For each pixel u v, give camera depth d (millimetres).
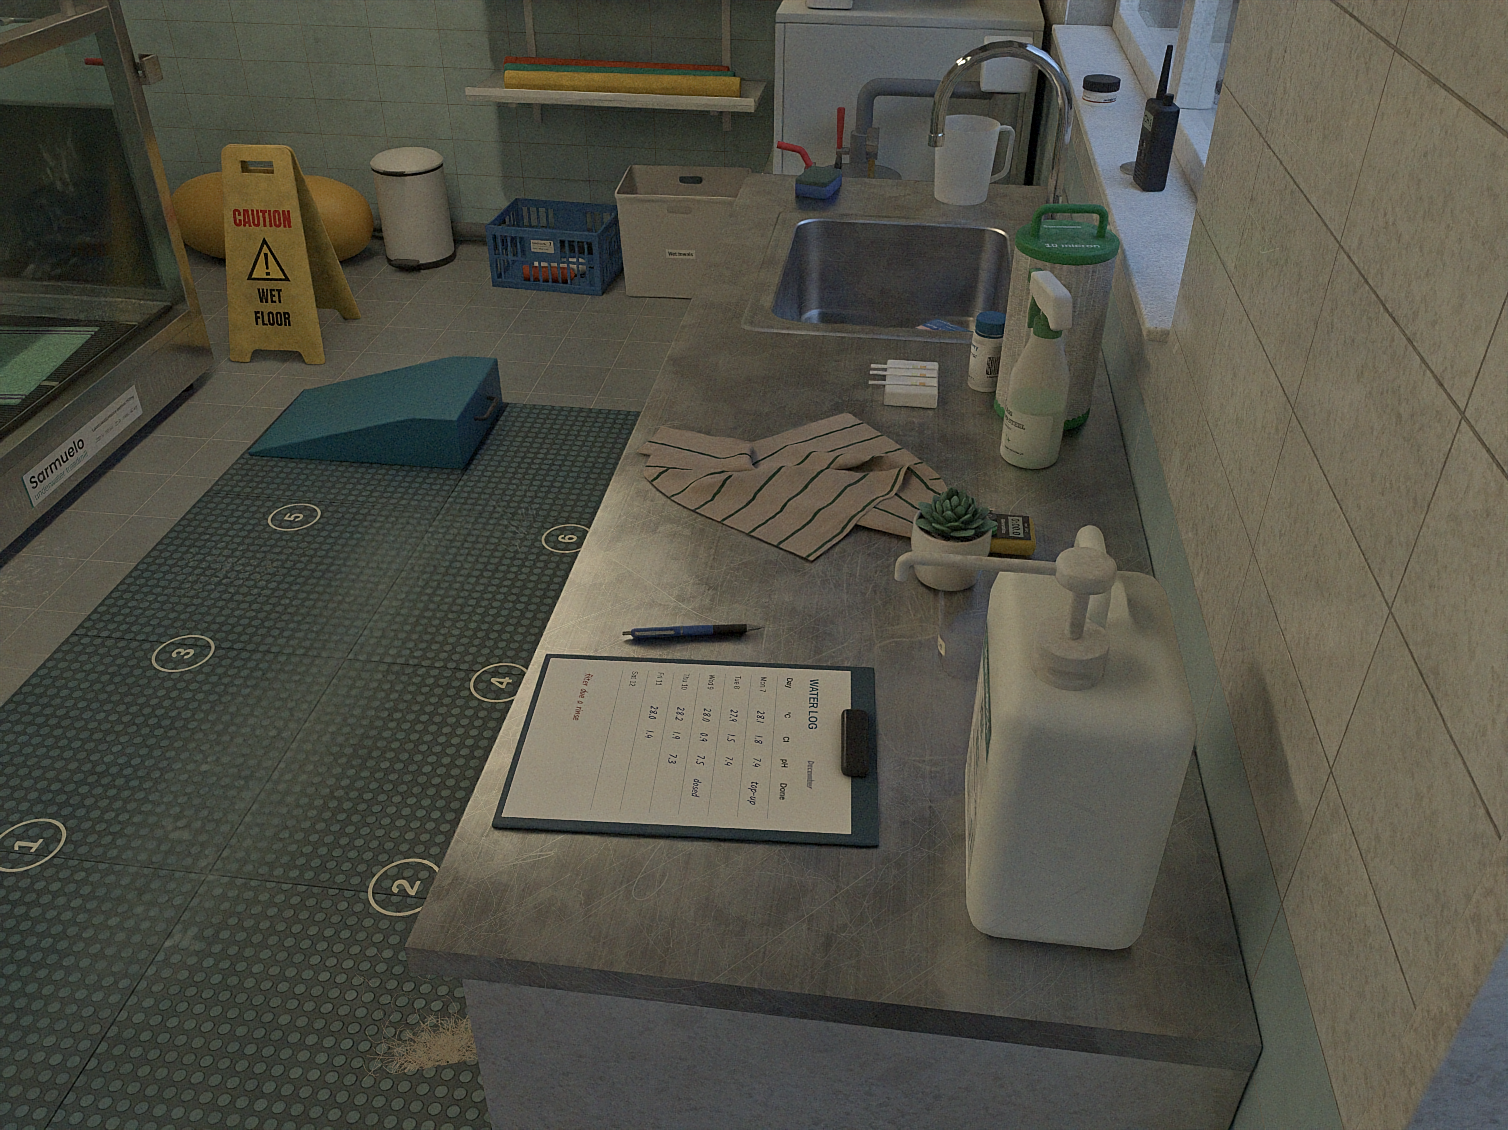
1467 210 652
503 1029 973
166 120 4627
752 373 1732
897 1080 942
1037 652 817
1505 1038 584
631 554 1361
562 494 3201
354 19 4328
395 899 2113
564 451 3385
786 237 2170
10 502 2920
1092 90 2093
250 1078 1837
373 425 3258
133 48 4490
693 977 908
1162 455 1345
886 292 2303
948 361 1766
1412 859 656
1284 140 989
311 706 2519
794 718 1135
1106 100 2098
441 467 3311
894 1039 914
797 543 1376
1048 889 886
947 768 1088
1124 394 1601
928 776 1080
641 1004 931
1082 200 2149
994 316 1650
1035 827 853
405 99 4463
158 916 2081
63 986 1967
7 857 2186
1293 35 987
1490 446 606
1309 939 795
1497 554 591
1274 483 944
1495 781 576
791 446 1543
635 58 4276
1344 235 834
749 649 1225
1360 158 816
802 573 1333
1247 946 920
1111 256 1479
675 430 1579
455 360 3506
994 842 871
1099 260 1469
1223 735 1026
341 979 1980
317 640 2697
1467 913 584
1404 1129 634
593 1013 945
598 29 4238
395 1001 1947
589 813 1036
